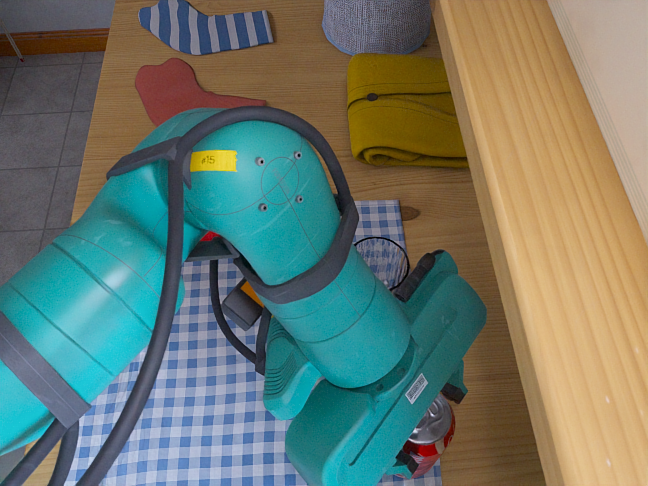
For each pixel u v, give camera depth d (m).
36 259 0.278
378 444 0.436
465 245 0.727
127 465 0.593
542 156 0.246
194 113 0.324
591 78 0.256
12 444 0.259
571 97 0.263
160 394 0.631
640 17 0.216
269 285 0.335
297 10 0.969
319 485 0.409
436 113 0.794
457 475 0.586
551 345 0.202
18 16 2.124
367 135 0.758
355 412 0.409
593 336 0.203
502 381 0.636
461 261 0.715
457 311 0.466
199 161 0.286
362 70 0.825
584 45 0.260
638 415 0.189
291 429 0.429
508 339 0.661
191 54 0.915
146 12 0.965
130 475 0.588
